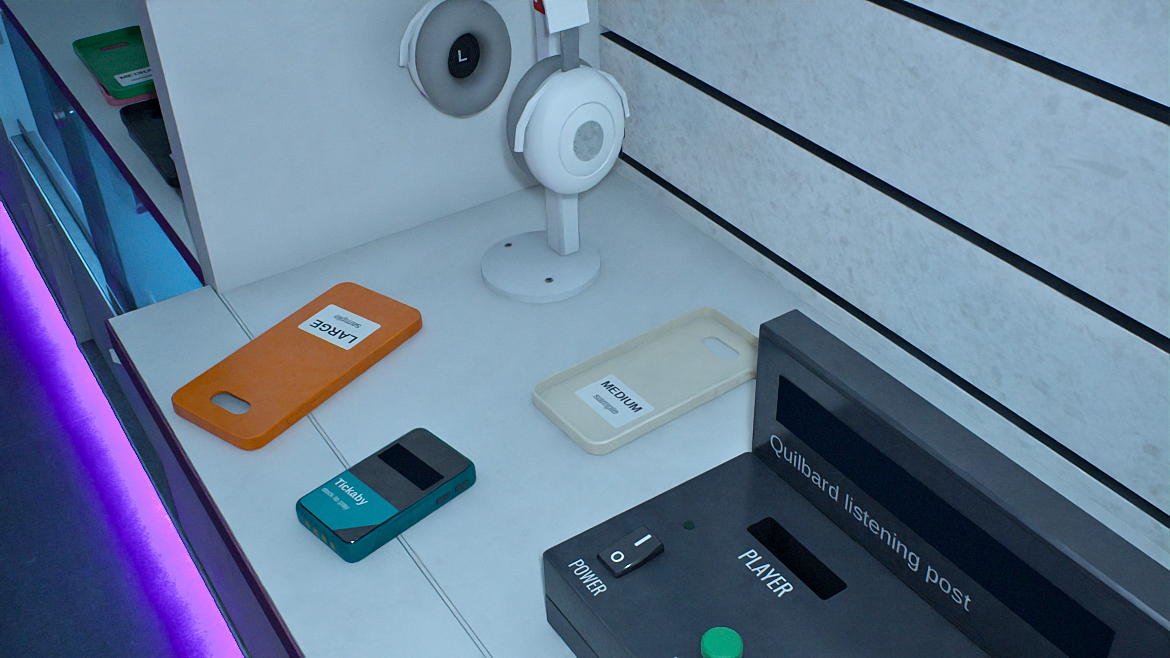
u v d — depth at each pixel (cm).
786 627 56.9
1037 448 72.5
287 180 89.4
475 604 65.5
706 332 84.3
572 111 74.0
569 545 61.7
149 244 170.5
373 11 86.7
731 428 76.4
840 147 78.2
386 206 95.2
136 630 183.3
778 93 81.6
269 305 89.3
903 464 55.8
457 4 83.7
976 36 67.0
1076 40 60.5
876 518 59.1
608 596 58.9
